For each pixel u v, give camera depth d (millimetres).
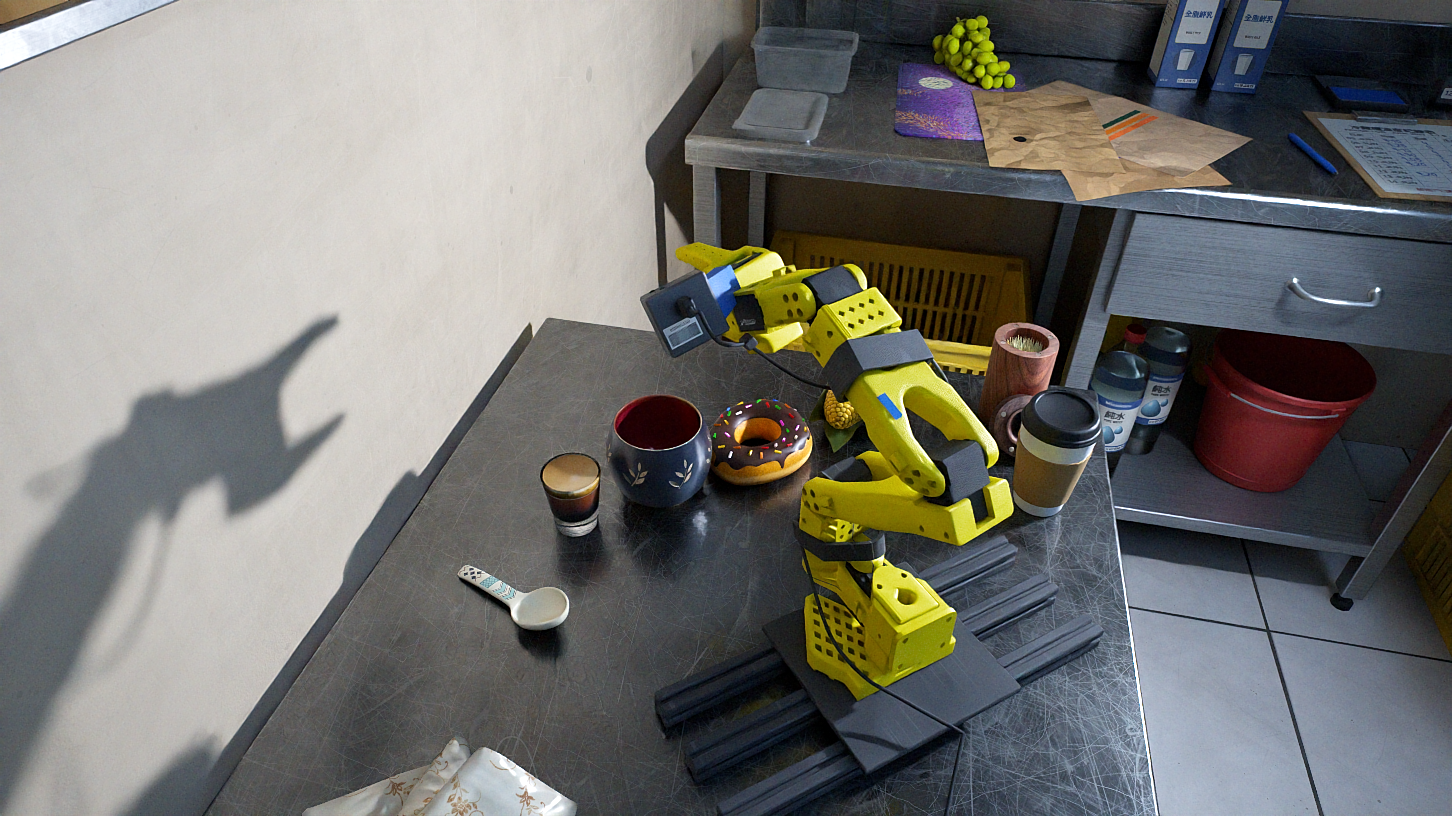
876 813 611
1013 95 1529
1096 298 1435
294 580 704
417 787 601
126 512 535
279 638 696
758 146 1374
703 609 743
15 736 484
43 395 472
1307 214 1257
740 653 686
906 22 1729
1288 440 1611
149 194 519
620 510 829
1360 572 1647
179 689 599
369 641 715
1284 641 1656
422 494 885
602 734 654
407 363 823
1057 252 1897
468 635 720
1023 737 656
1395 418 2039
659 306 574
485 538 801
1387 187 1273
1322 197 1255
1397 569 1793
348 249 711
